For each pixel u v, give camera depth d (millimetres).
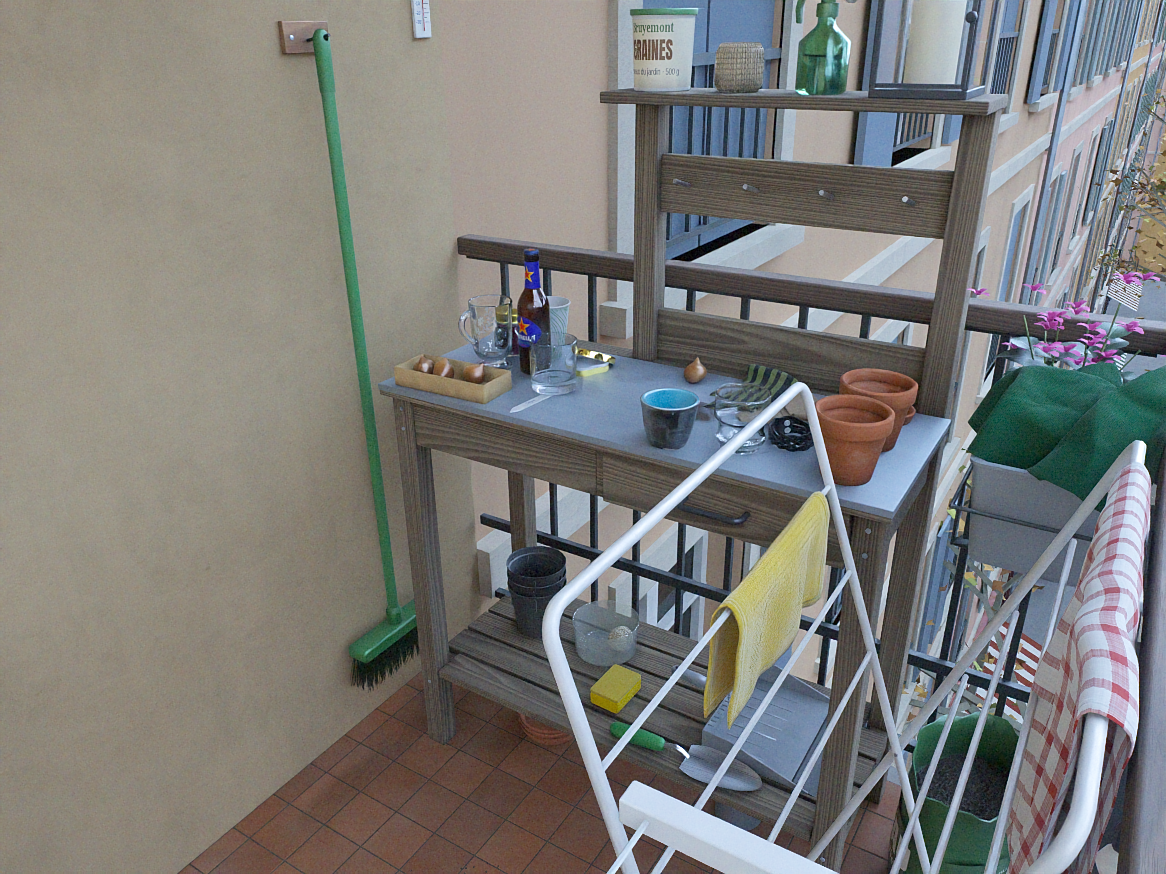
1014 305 1430
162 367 1432
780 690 1806
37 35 1175
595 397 1552
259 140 1494
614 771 1896
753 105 1333
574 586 698
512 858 1700
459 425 1590
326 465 1784
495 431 1548
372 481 1833
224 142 1440
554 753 1947
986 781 1587
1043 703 777
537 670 1879
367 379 1743
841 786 1412
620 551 749
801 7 1312
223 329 1513
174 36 1333
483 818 1788
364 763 1926
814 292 1573
